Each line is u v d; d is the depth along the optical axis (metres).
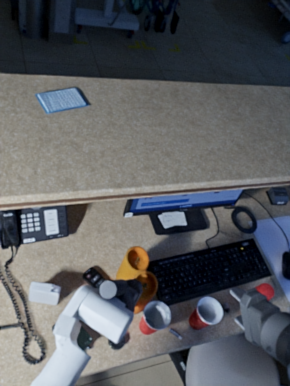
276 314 0.690
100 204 1.276
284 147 1.093
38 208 1.082
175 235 1.284
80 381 1.625
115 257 1.168
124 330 0.696
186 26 3.941
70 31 3.061
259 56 3.983
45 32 3.161
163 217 1.300
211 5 4.449
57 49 3.061
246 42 4.102
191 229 1.304
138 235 1.242
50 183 0.784
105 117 0.958
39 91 0.949
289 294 1.264
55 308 1.022
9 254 1.079
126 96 1.035
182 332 1.080
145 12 3.879
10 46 2.915
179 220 1.311
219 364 1.289
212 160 0.971
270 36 4.373
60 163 0.825
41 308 1.012
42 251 1.113
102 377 1.659
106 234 1.210
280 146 1.091
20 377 0.900
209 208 1.403
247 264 1.266
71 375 0.645
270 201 1.507
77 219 1.214
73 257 1.129
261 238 1.383
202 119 1.067
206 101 1.127
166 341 1.051
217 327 1.119
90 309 0.691
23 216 1.066
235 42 4.028
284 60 4.090
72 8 2.907
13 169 0.780
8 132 0.838
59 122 0.901
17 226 1.066
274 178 1.001
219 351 1.319
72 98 0.960
